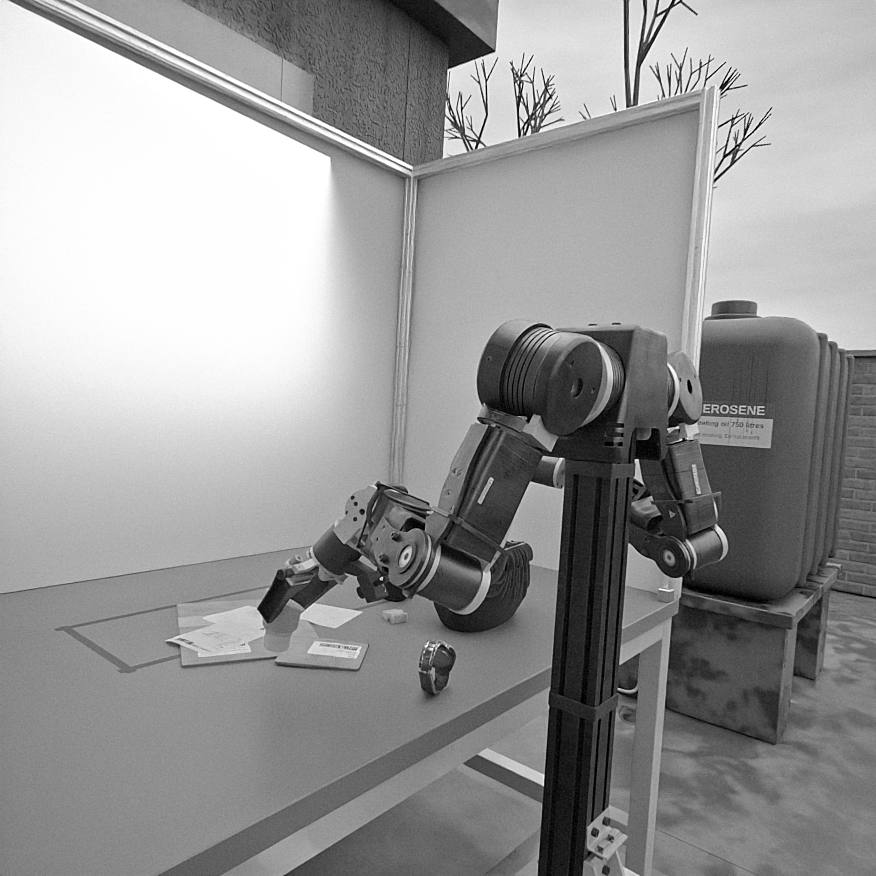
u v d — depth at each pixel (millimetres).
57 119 1196
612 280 1520
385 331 1895
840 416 2729
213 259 1458
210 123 1426
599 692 756
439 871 1584
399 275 1921
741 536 2329
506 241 1711
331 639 1031
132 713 769
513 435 620
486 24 2206
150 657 938
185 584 1316
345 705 822
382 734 753
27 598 1171
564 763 777
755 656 2358
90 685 837
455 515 600
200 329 1448
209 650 965
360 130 1962
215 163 1443
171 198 1373
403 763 738
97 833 556
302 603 886
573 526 776
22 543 1208
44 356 1211
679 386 828
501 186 1720
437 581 601
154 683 853
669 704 2559
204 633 1033
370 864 1595
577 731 765
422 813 1809
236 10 1613
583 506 758
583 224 1567
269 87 1691
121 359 1320
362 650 999
